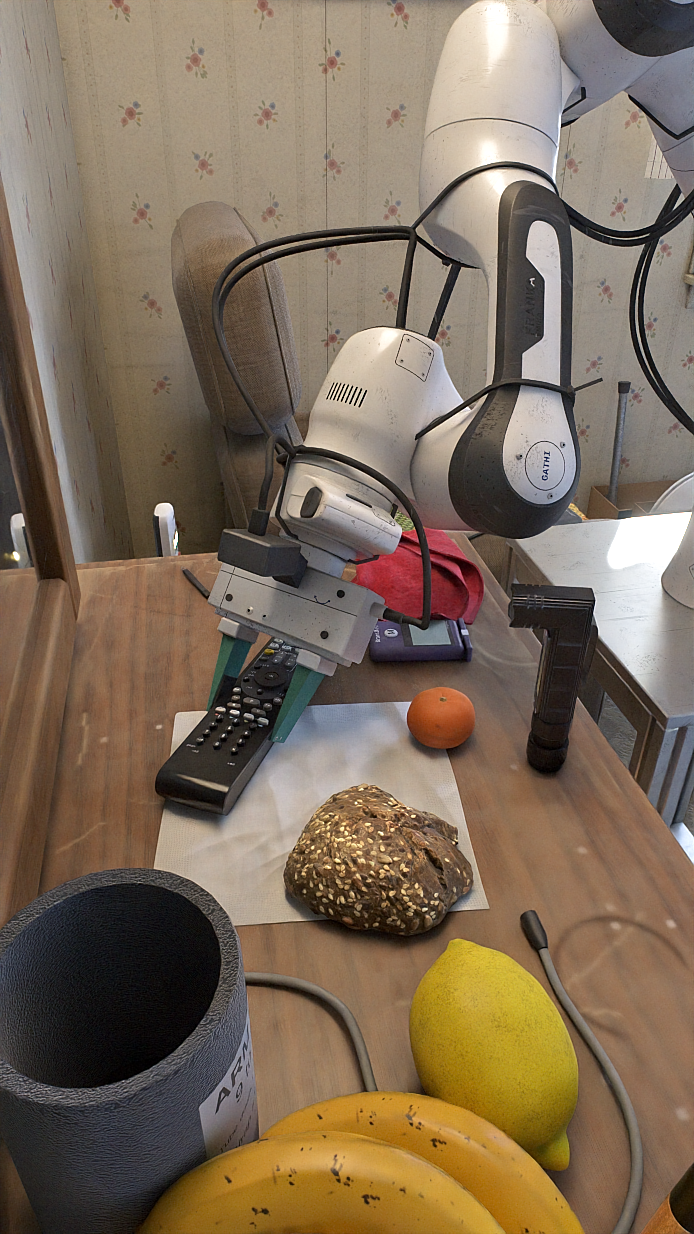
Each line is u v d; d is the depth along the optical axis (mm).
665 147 764
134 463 1985
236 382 693
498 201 608
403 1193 310
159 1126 303
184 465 2012
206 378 1261
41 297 1045
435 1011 394
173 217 1727
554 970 482
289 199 1752
